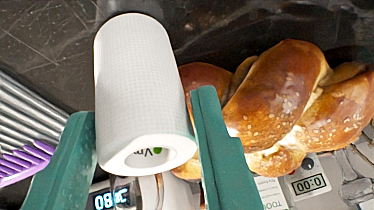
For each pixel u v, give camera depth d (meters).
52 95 0.151
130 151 0.086
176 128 0.082
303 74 0.118
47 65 0.128
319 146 0.153
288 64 0.119
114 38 0.101
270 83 0.119
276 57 0.122
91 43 0.122
